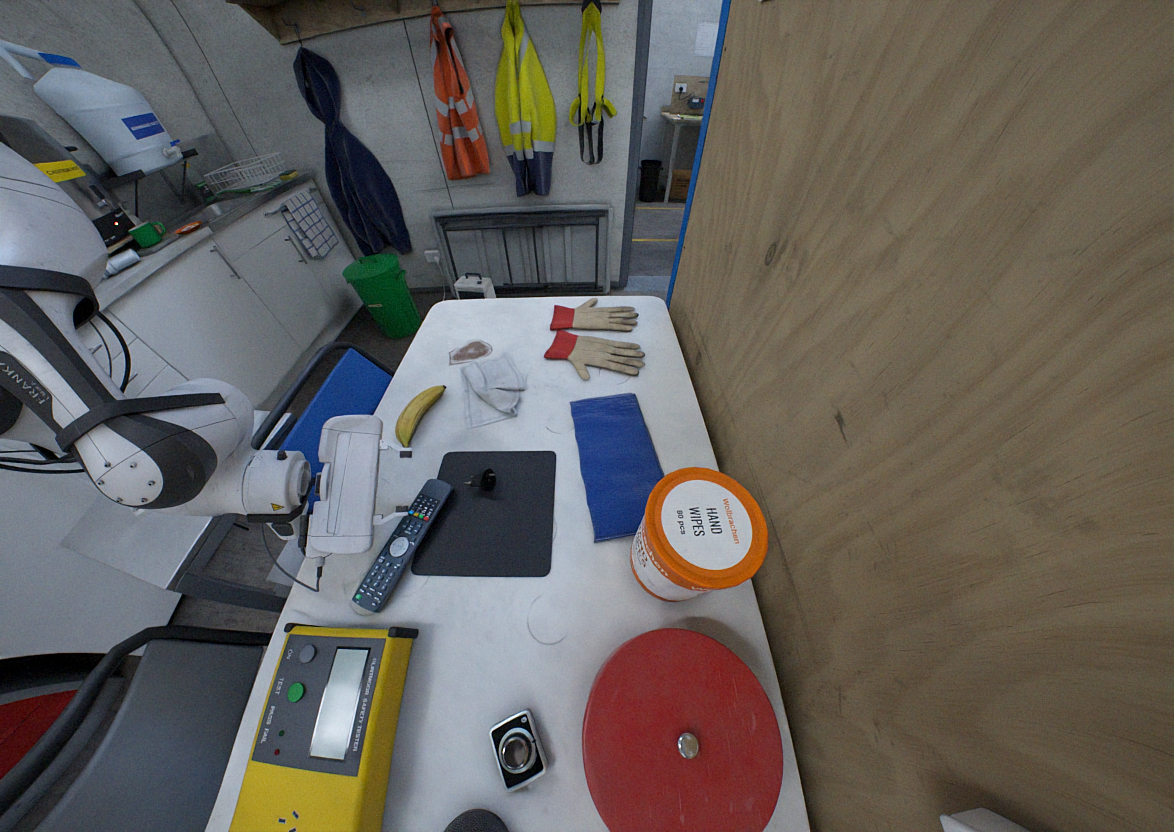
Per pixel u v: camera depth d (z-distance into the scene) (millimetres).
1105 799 111
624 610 413
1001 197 157
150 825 276
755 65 417
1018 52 130
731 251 553
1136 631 104
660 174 3804
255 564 1105
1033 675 138
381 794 277
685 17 2671
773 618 433
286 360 1581
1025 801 132
